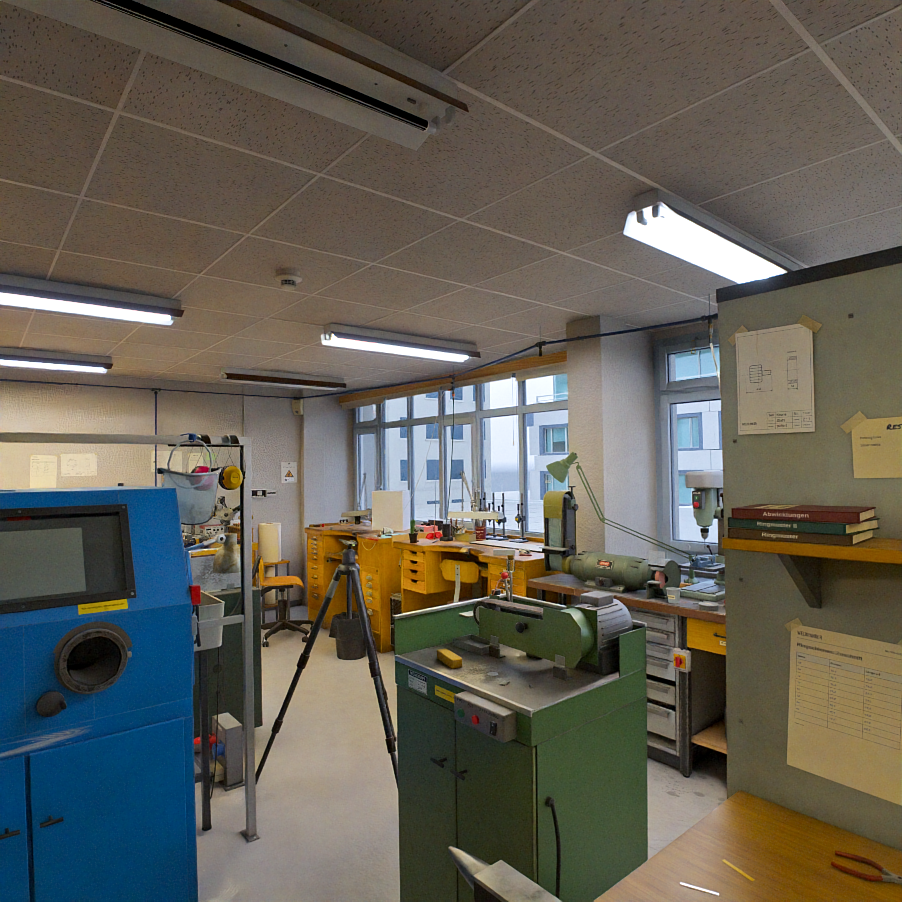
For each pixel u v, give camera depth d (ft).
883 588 3.400
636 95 4.973
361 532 18.587
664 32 4.219
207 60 3.998
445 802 5.886
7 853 5.066
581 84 4.825
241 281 9.833
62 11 3.470
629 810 5.839
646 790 6.030
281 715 9.650
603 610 6.000
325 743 11.253
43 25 3.999
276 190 6.632
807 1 3.893
